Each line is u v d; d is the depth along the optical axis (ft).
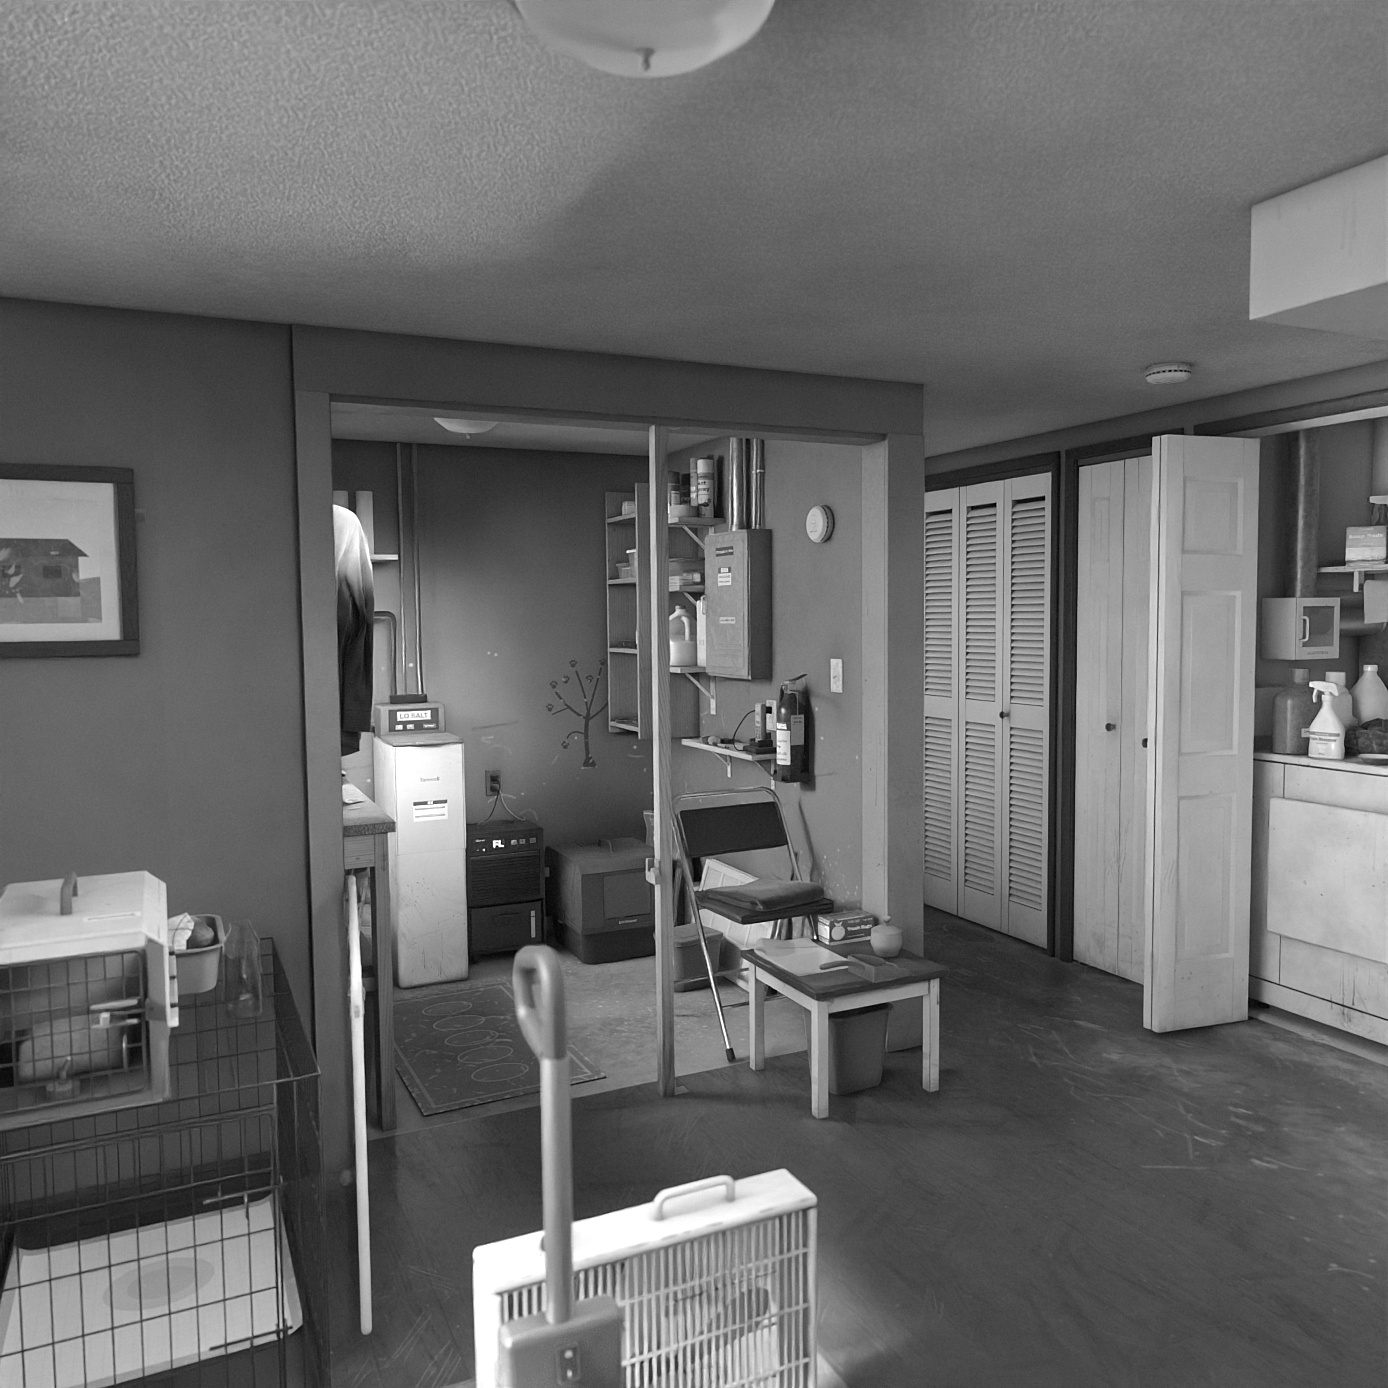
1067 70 4.819
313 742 9.039
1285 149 5.675
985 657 15.941
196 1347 6.969
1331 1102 10.392
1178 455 11.655
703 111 5.174
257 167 5.761
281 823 9.013
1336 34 4.541
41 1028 6.423
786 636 13.374
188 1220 8.442
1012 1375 6.730
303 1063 7.039
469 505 15.309
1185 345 9.877
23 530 8.111
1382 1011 11.446
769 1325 5.453
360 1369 6.847
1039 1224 8.382
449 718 15.344
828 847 12.694
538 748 15.919
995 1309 7.368
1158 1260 7.902
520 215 6.492
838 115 5.231
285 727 8.987
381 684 14.924
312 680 9.011
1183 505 11.720
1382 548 13.193
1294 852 12.162
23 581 8.127
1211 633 11.929
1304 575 12.984
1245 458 11.916
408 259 7.269
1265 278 6.391
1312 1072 11.067
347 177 5.904
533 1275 4.911
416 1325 7.267
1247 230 6.886
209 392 8.618
